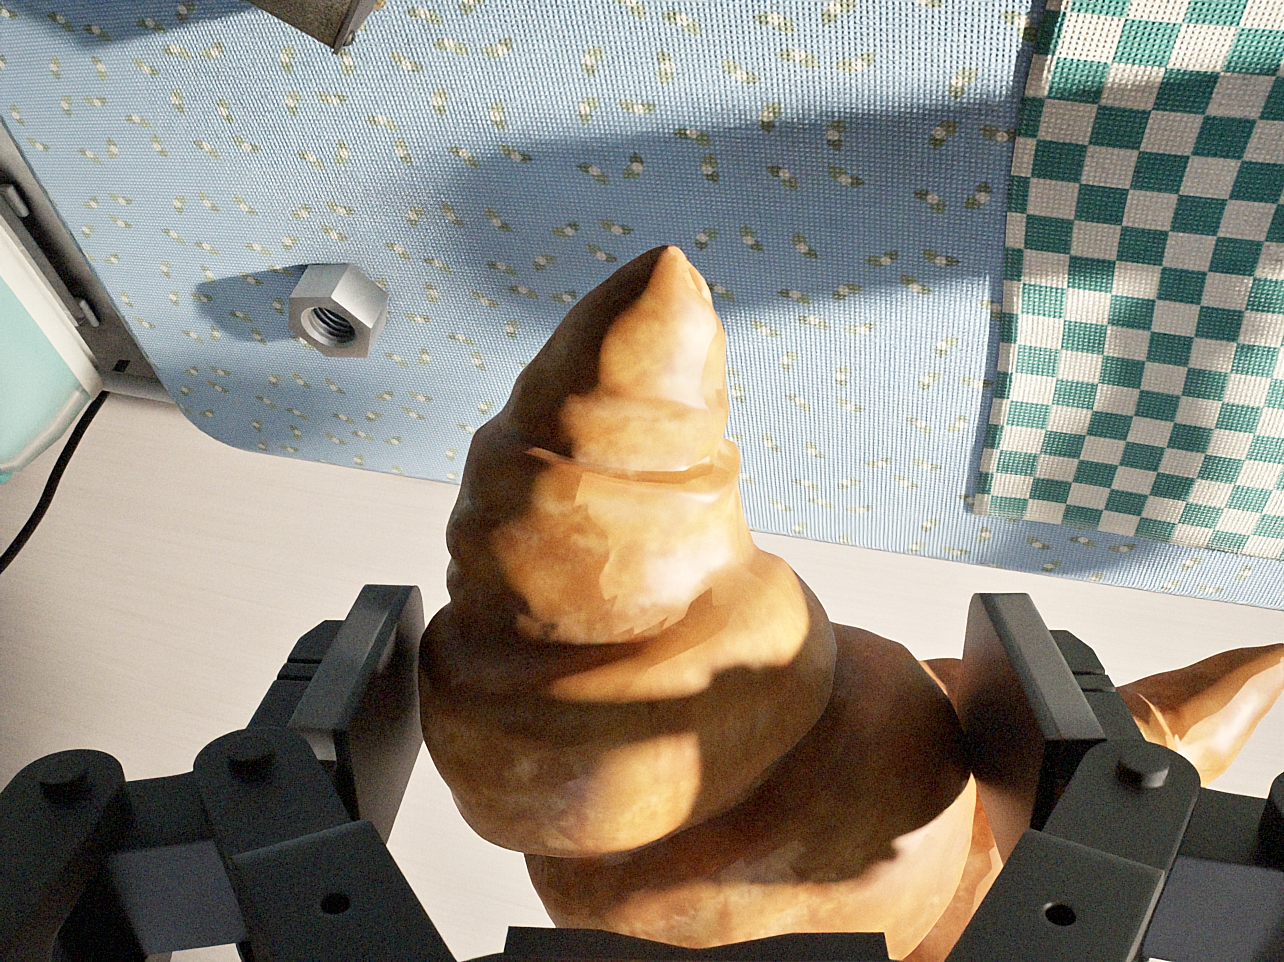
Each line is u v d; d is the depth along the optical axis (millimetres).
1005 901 86
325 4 258
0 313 431
